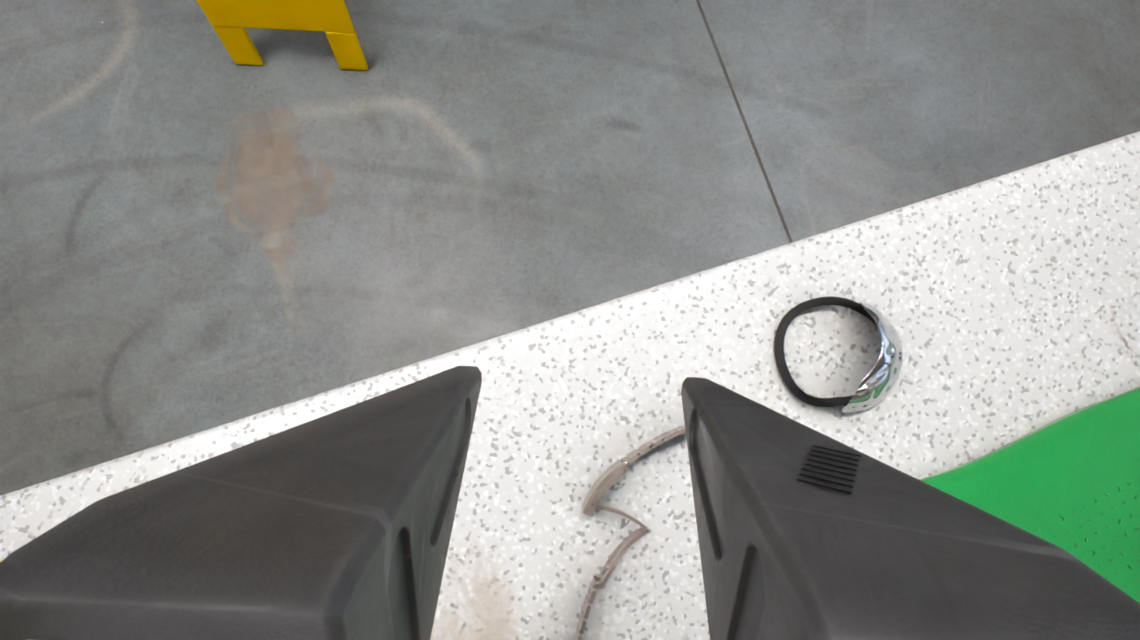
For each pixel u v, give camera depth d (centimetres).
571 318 34.7
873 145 131.4
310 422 7.4
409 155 127.7
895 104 133.0
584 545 32.8
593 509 31.0
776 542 5.3
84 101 127.2
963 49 135.5
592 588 31.0
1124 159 37.3
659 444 31.7
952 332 35.3
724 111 131.4
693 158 129.6
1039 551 5.3
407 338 121.9
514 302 123.7
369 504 5.5
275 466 6.2
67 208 123.7
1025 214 36.5
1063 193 36.8
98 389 118.5
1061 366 35.2
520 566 32.6
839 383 34.6
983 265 35.9
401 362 121.1
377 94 129.5
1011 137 132.7
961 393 34.7
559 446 33.6
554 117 130.0
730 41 134.0
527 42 132.4
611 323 34.7
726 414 8.4
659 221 127.2
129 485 32.6
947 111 133.1
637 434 33.8
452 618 32.1
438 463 7.2
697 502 8.5
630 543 31.3
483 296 123.7
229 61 129.5
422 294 123.3
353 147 127.5
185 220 124.1
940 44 135.5
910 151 131.4
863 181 130.0
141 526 5.0
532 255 125.3
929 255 35.9
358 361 120.9
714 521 7.8
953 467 34.1
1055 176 36.9
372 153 127.5
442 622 32.0
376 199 126.0
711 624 7.3
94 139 126.0
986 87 134.3
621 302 34.9
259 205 124.9
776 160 130.1
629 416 34.0
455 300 123.4
